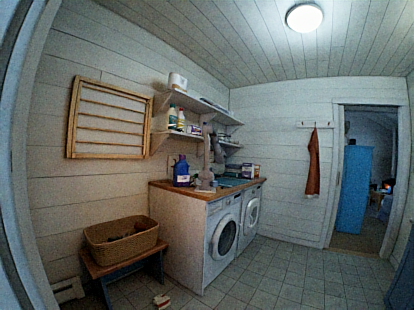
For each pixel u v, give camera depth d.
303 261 1.509
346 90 1.512
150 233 1.037
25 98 0.103
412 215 0.961
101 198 1.033
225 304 0.995
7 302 0.054
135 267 1.075
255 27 1.083
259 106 2.216
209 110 1.723
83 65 0.801
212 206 1.128
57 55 0.643
